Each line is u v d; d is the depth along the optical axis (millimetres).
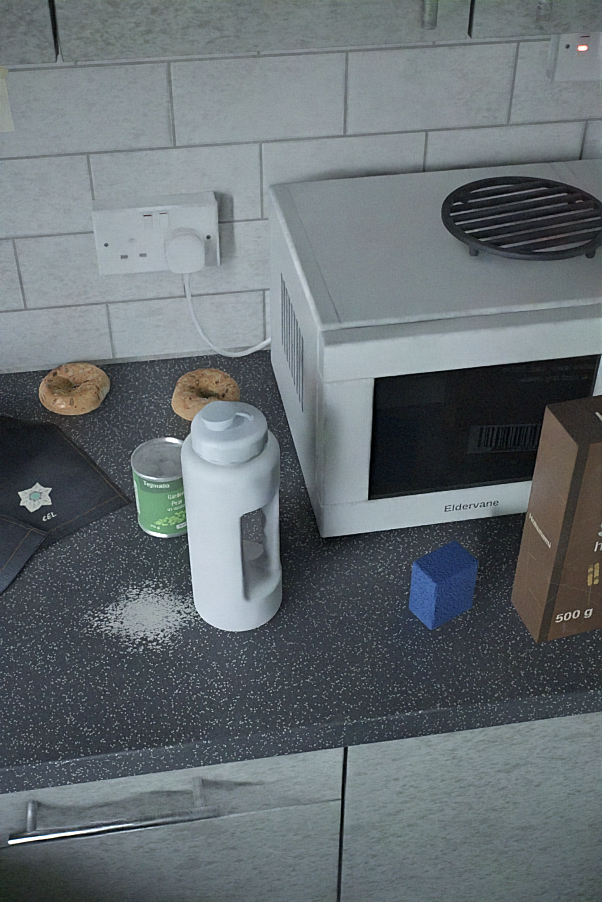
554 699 1027
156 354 1444
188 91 1230
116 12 851
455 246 1147
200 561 1028
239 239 1357
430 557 1066
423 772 1141
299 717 1003
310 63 1232
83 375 1378
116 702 1016
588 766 1185
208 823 1136
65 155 1253
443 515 1173
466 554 1070
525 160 1352
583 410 949
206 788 1096
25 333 1392
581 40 1234
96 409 1361
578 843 1287
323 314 1045
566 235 1165
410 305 1058
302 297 1100
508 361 1056
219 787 1099
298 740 1003
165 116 1243
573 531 979
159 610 1104
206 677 1039
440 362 1042
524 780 1182
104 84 1209
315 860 1216
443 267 1113
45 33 852
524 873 1312
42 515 1207
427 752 1119
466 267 1113
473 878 1299
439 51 1247
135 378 1412
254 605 1055
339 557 1162
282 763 1090
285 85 1243
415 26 895
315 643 1071
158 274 1370
